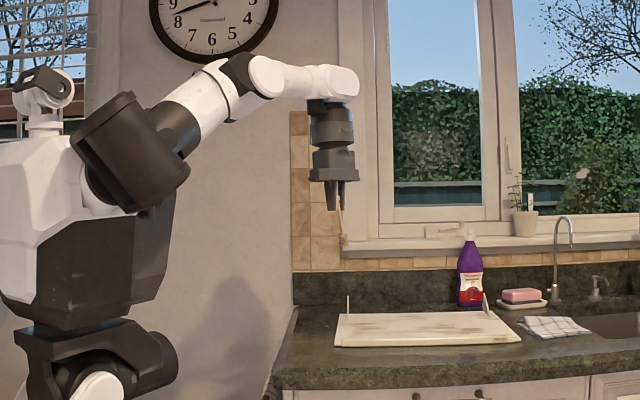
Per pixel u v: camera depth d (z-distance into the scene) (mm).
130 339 945
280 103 1730
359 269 1710
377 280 1698
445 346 1211
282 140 1730
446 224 1777
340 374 1072
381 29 1797
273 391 1290
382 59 1797
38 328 856
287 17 1731
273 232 1729
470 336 1216
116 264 871
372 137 1784
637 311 1558
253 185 1731
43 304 795
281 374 1076
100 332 892
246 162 1732
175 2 1724
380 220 1794
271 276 1728
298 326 1436
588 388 1080
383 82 1796
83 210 789
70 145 788
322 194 1715
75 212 777
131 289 906
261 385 1727
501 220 1775
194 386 1733
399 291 1696
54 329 848
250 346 1729
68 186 773
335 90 1119
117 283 878
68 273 797
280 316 1727
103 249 844
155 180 751
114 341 915
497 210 1785
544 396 1084
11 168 781
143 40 1743
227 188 1733
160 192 753
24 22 1689
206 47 1721
